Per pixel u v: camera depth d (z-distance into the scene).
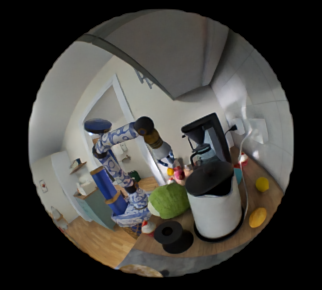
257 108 0.213
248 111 0.290
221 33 0.078
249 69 0.140
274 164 0.163
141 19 0.054
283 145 0.101
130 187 0.582
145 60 0.200
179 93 0.623
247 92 0.232
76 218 1.630
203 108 0.697
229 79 0.310
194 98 0.700
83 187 1.148
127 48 0.130
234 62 0.190
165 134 0.844
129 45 0.124
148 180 3.285
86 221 1.509
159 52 0.183
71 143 1.569
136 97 0.847
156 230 0.214
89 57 0.574
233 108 0.437
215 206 0.134
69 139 1.587
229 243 0.098
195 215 0.176
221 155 0.460
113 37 0.080
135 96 0.848
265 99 0.144
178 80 0.412
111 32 0.064
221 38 0.103
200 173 0.204
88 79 0.931
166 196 0.312
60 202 1.425
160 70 0.279
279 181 0.110
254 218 0.103
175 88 0.505
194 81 0.486
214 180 0.157
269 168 0.203
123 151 3.665
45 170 1.327
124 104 0.890
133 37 0.103
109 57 0.788
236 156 0.515
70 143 1.598
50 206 0.814
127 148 3.645
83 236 0.819
